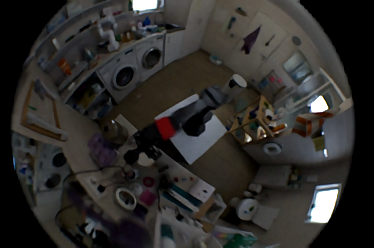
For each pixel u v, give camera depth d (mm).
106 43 768
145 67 1380
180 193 600
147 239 155
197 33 1665
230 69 2386
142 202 535
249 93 2220
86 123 916
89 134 796
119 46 796
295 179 697
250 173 1565
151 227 222
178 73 1942
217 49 2098
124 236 98
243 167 1577
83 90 962
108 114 1432
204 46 2233
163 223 282
